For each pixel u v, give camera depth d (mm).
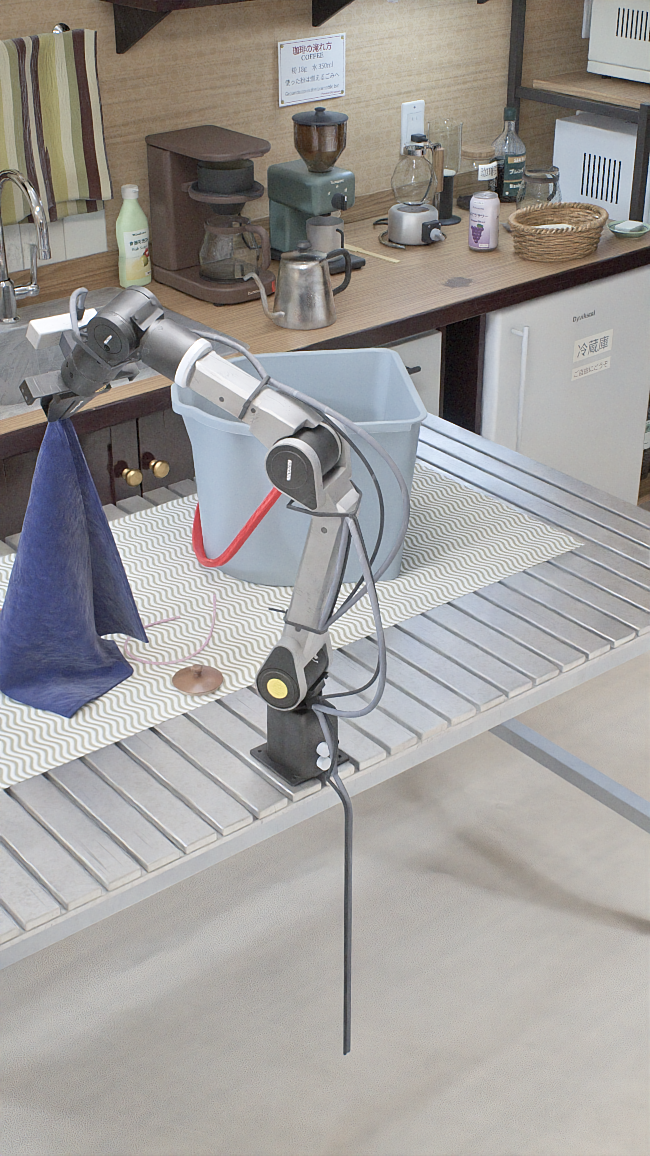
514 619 2155
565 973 2595
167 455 2776
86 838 1725
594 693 3360
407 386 2232
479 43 3637
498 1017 2505
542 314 3256
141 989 2564
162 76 3105
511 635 2116
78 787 1810
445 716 1945
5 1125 2312
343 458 1686
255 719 1935
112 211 3148
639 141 3478
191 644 2095
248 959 2627
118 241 3098
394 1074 2399
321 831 2936
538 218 3414
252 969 2605
